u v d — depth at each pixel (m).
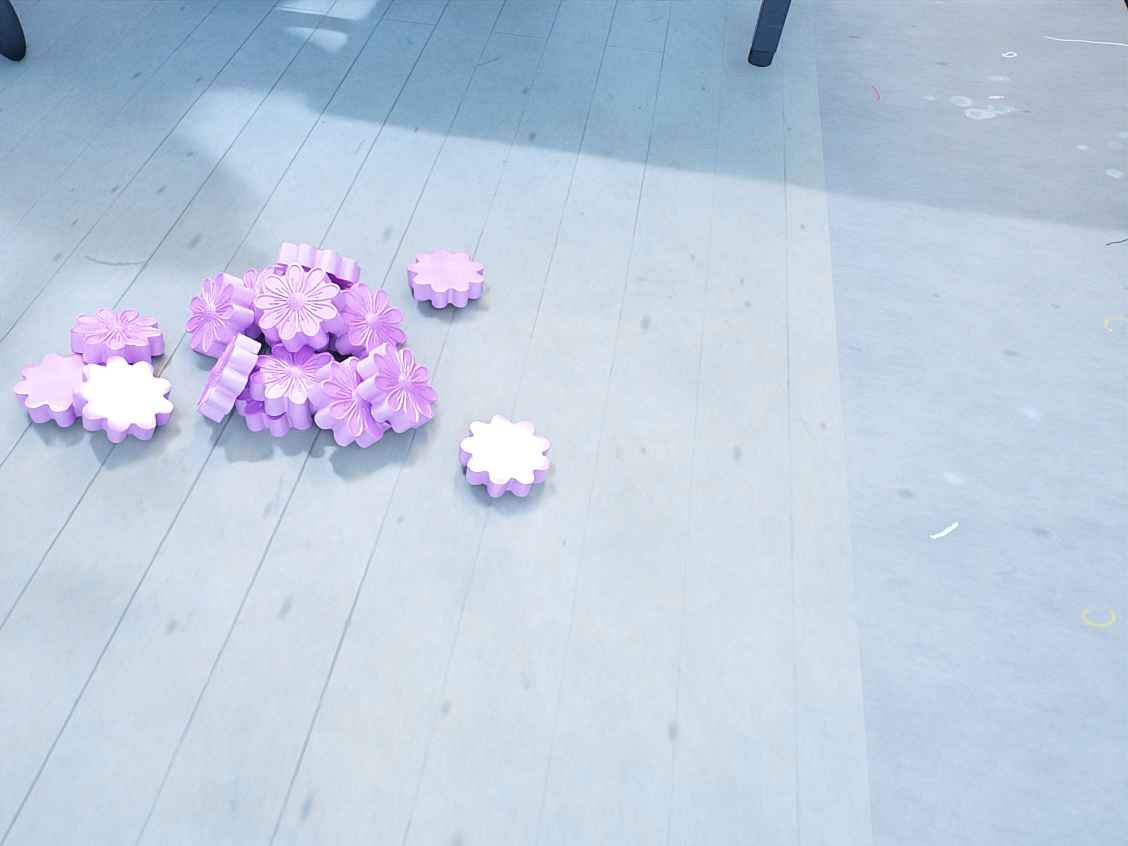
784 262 0.903
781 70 1.163
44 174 0.972
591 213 0.951
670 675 0.607
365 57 1.158
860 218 0.955
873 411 0.772
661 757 0.571
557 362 0.804
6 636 0.615
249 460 0.721
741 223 0.945
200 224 0.921
